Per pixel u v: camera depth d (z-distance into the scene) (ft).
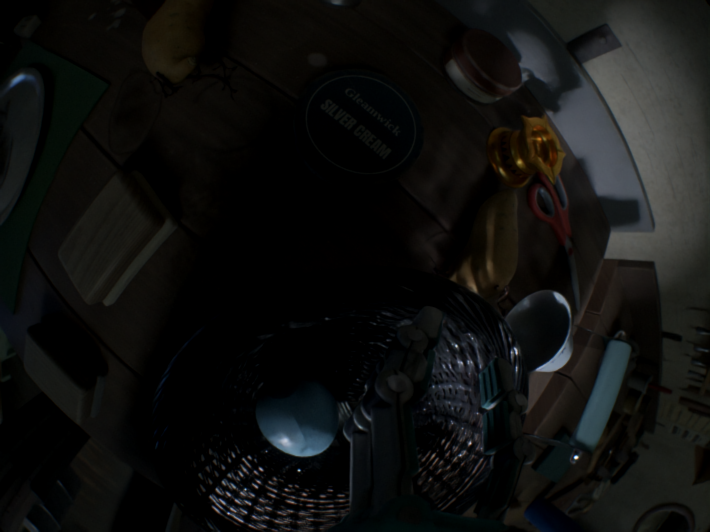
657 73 0.325
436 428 0.814
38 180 0.415
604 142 0.756
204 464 0.515
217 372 0.522
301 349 0.676
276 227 0.661
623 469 1.276
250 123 0.621
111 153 0.515
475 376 0.698
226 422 0.616
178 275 0.603
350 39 0.664
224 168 0.615
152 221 0.473
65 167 0.462
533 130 0.695
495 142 0.788
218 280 0.632
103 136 0.498
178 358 0.386
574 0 0.371
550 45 0.594
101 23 0.390
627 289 1.264
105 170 0.515
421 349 0.370
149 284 0.582
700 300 0.690
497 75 0.644
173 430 0.386
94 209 0.418
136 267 0.536
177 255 0.599
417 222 0.757
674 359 1.165
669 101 0.358
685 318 0.883
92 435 0.516
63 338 0.468
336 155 0.562
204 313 0.627
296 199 0.669
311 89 0.535
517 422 0.344
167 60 0.369
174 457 0.391
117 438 0.549
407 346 0.368
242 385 0.635
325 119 0.550
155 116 0.544
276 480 0.684
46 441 0.640
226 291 0.639
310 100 0.537
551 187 0.858
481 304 0.523
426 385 0.317
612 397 0.499
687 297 0.803
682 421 1.300
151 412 0.377
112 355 0.553
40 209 0.440
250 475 0.640
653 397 1.710
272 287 0.437
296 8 0.608
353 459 0.306
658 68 0.304
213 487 0.508
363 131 0.573
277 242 0.665
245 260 0.647
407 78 0.721
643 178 0.733
